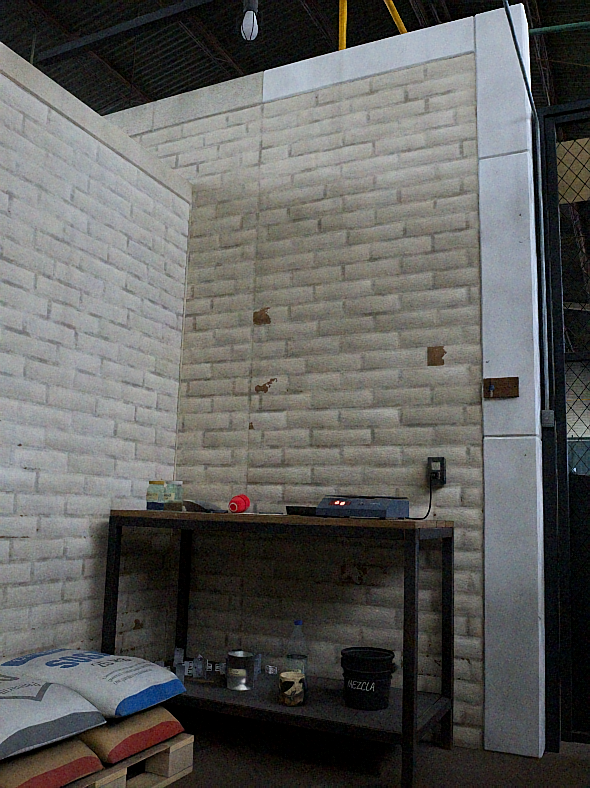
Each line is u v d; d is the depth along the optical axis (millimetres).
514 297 2869
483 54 3096
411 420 2986
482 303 2924
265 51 7331
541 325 2913
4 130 2568
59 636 2719
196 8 2400
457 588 2792
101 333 3022
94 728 2095
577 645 2702
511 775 2394
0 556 2480
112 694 2094
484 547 2768
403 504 2704
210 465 3395
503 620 2690
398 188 3189
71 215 2878
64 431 2804
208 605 3273
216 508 3195
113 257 3109
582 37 6982
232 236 3546
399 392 3028
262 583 3169
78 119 2926
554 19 6816
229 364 3431
